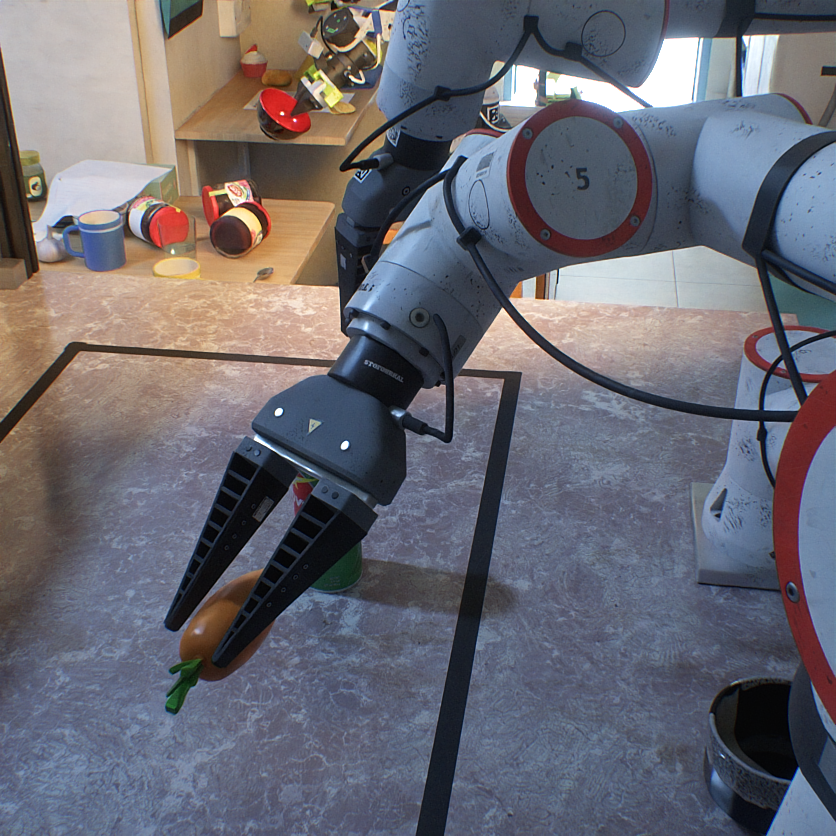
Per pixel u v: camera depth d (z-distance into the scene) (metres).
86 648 1.137
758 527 1.198
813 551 0.308
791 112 0.651
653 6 0.846
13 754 1.020
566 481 1.382
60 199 2.516
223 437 1.471
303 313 1.779
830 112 4.077
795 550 0.316
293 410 0.707
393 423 0.688
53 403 1.547
